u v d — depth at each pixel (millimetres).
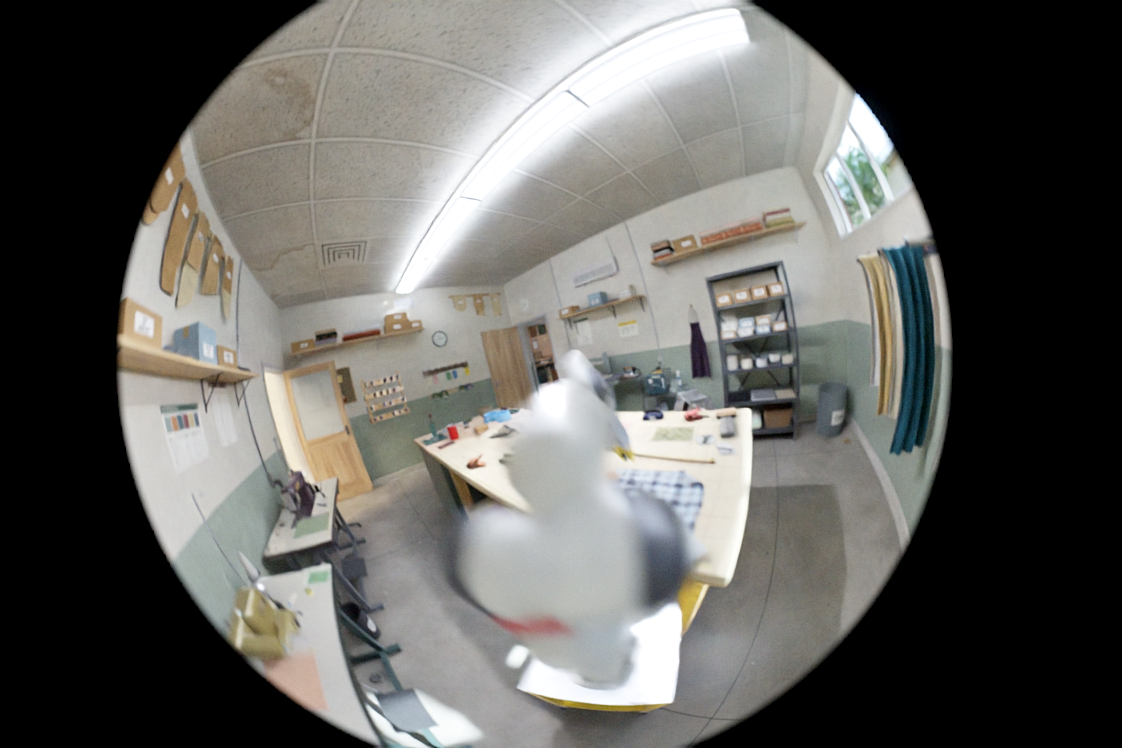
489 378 4626
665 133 1150
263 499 774
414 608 903
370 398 3095
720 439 946
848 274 790
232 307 847
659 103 837
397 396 3428
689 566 97
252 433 969
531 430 190
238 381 863
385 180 1220
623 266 3112
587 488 167
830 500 571
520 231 2763
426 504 2384
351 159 869
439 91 657
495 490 1098
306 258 1591
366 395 3073
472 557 142
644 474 928
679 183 1899
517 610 111
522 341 5122
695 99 707
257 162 367
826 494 644
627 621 135
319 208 1114
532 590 112
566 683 200
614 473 994
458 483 1739
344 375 2880
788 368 1728
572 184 1913
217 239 437
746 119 696
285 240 1168
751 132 815
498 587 120
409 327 3433
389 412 3304
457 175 1468
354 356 3022
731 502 543
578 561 118
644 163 1589
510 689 353
